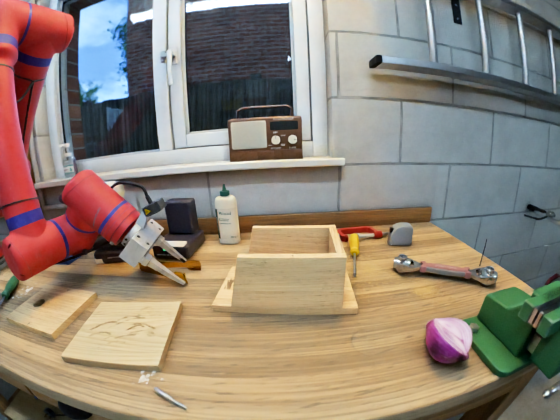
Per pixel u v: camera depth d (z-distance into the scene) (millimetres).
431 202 824
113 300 446
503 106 713
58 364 260
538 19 513
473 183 806
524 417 573
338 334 364
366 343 338
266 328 387
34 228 353
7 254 308
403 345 322
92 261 614
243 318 413
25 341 281
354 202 817
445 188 809
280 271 393
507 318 259
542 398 609
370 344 335
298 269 389
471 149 766
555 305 183
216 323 399
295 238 520
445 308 386
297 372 297
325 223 818
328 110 772
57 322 335
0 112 281
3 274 482
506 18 598
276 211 820
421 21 631
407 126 742
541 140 751
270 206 814
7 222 316
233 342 356
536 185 814
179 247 626
